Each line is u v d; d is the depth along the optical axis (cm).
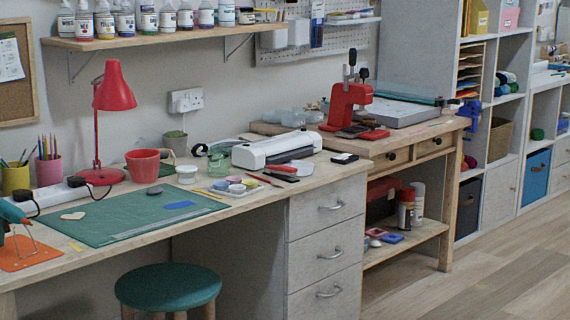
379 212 342.6
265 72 309.8
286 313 256.6
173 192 234.5
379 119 303.3
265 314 263.5
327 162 268.1
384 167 295.7
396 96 328.9
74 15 232.9
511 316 308.1
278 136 272.8
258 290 263.1
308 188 246.1
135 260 281.8
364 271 348.2
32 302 253.4
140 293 230.0
